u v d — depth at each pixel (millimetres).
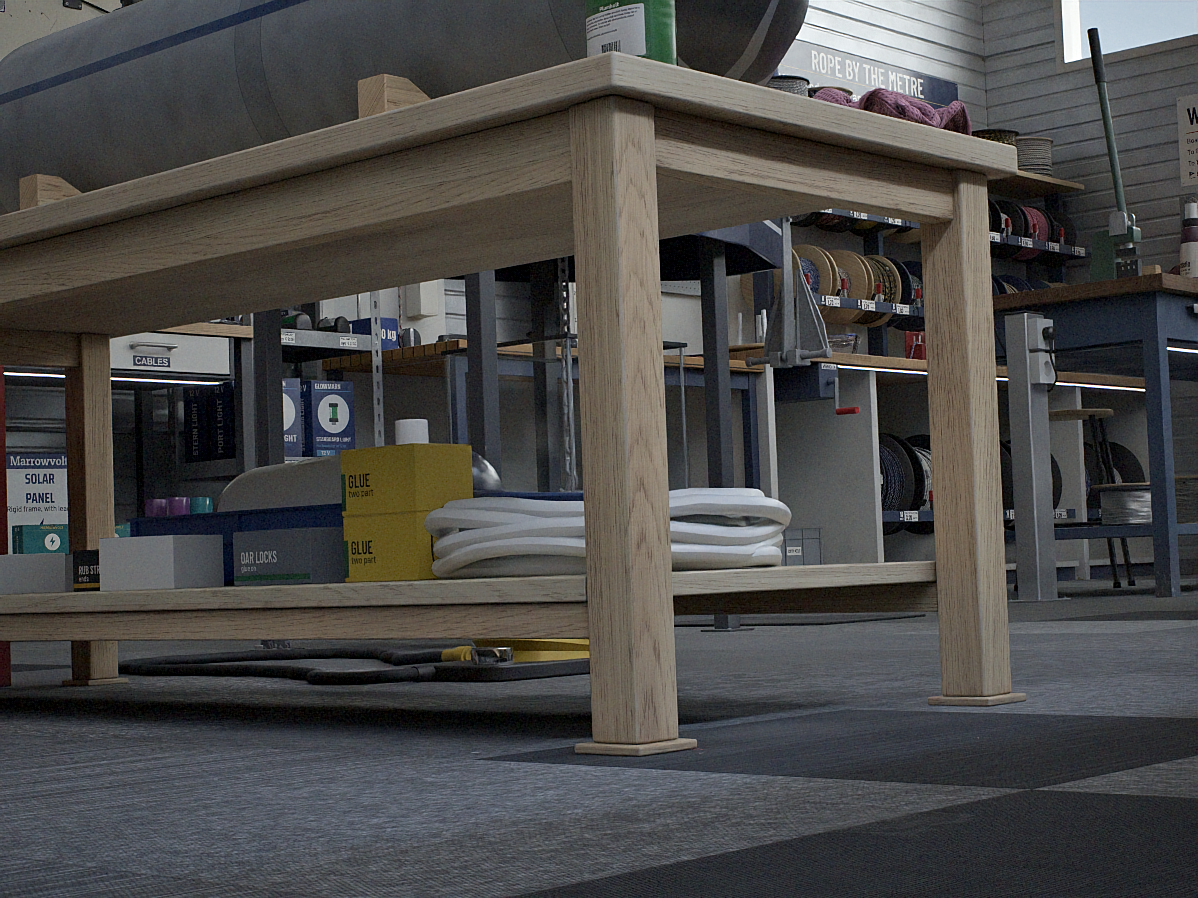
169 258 2018
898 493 8059
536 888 944
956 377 1969
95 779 1548
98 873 1046
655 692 1593
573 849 1068
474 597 1708
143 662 3470
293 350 6511
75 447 3003
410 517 2070
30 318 2818
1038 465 5615
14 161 2459
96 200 2062
